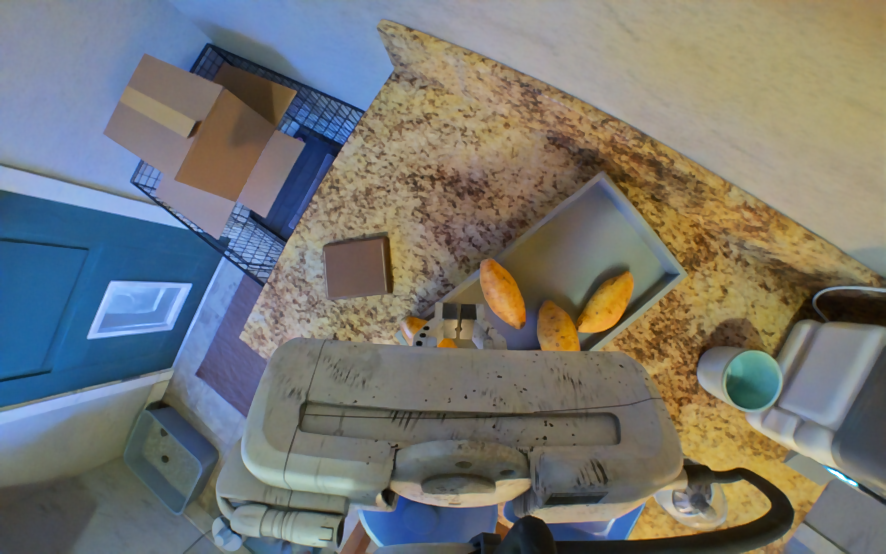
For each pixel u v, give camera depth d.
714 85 0.251
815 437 0.297
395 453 0.116
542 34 0.316
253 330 0.543
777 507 0.072
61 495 1.212
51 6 0.607
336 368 0.148
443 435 0.125
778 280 0.412
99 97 0.784
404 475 0.115
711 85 0.253
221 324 1.564
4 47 0.578
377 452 0.115
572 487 0.099
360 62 0.611
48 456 1.146
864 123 0.197
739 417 0.411
